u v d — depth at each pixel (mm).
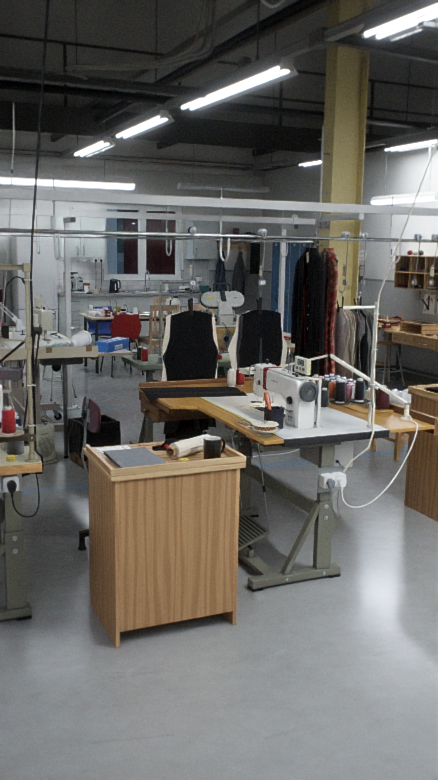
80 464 5877
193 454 3441
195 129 11878
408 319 10021
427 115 13553
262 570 3930
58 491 5289
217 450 3326
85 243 12177
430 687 2996
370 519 4855
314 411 3912
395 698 2919
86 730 2691
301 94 13570
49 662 3125
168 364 5081
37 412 6440
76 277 12537
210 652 3226
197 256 12968
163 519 3229
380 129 14329
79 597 3706
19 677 3012
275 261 12244
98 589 3474
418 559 4239
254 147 12318
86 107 11861
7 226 11979
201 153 13026
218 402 4502
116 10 12064
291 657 3199
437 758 2577
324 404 4372
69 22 11817
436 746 2639
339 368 5525
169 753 2577
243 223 13558
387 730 2723
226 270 13585
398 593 3814
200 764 2525
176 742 2636
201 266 13372
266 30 6283
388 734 2700
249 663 3146
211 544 3343
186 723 2742
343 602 3706
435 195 8736
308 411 3894
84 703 2850
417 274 9516
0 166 11784
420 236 5668
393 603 3705
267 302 13677
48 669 3073
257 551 4310
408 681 3036
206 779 2455
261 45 13116
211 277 13494
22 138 11840
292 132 12537
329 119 5987
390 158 10178
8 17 11462
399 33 4398
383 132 14366
